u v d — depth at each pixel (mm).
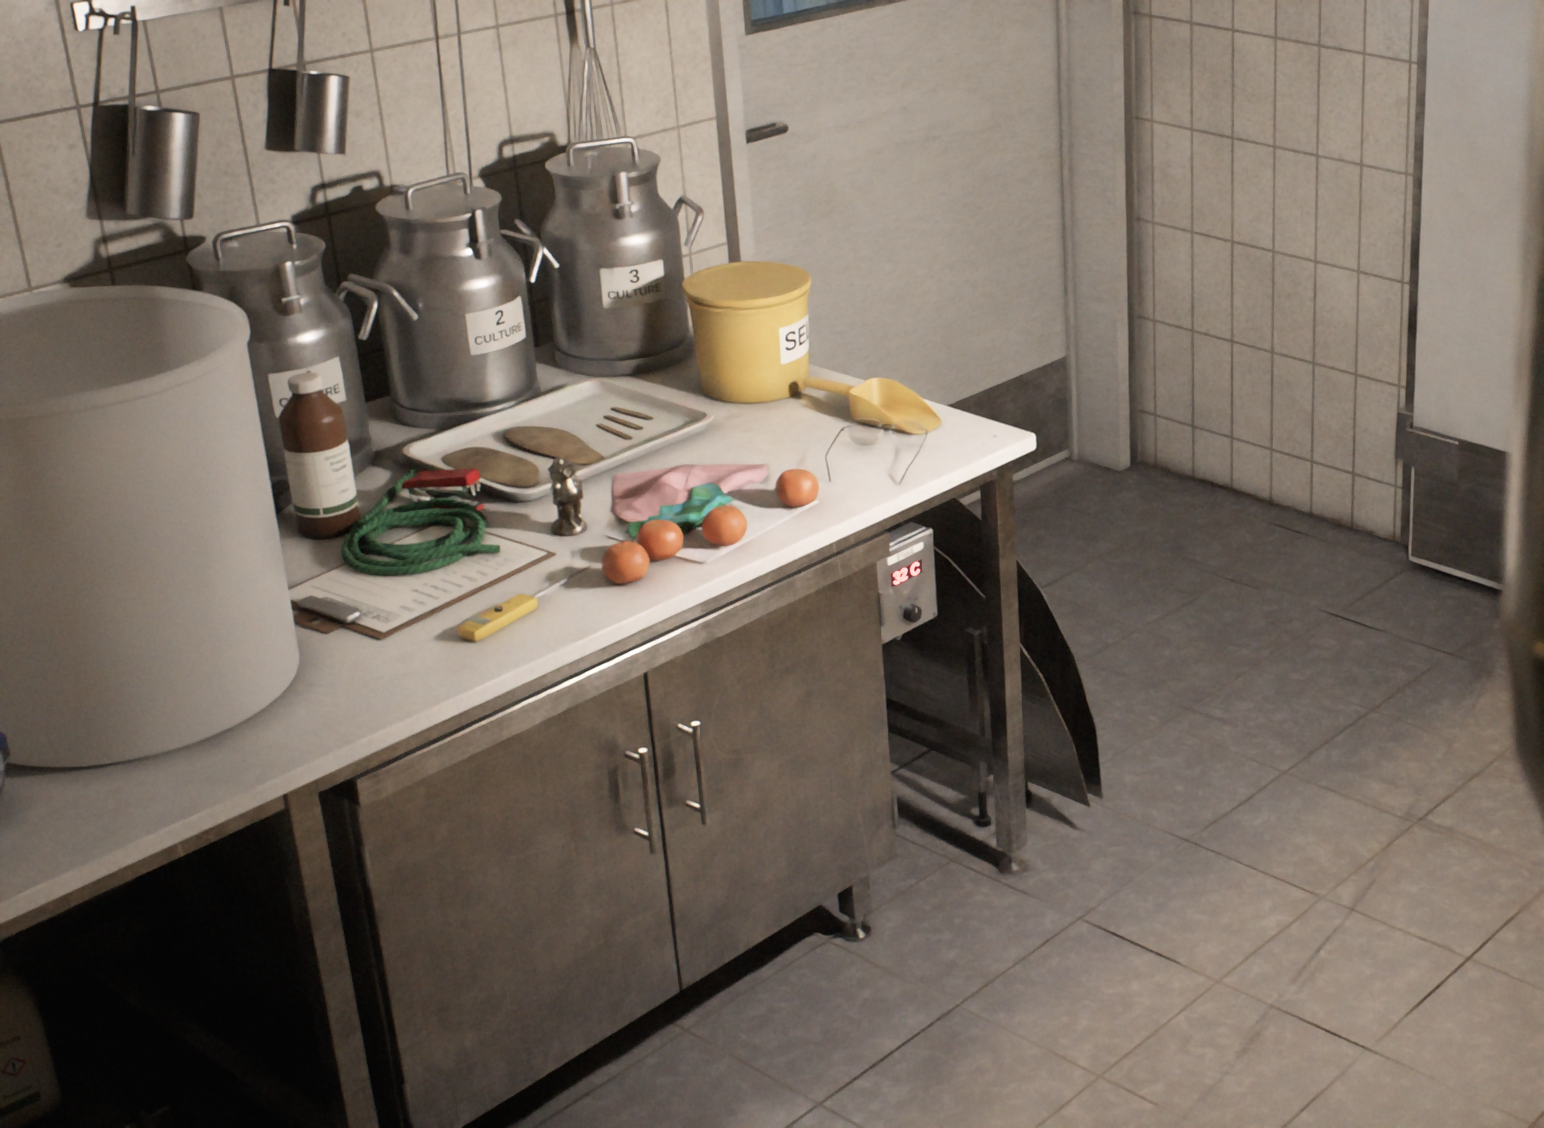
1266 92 5087
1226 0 5071
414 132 3759
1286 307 5250
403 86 3722
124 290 2846
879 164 4887
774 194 4657
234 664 2740
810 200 4744
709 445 3609
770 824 3470
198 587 2672
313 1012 2857
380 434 3620
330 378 3388
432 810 2934
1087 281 5480
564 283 3828
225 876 3119
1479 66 4630
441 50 3764
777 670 3402
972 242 5194
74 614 2593
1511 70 4589
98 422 2530
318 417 3196
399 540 3253
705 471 3507
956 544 4096
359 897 2904
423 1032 3009
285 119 3564
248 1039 3247
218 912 3169
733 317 3705
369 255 3745
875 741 3627
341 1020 2854
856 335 4954
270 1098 3032
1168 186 5342
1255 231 5232
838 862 3623
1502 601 714
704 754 3316
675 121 4206
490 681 2885
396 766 2843
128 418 2551
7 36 3188
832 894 3629
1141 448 5664
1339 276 5132
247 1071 3079
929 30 4915
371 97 3679
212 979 3254
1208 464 5550
